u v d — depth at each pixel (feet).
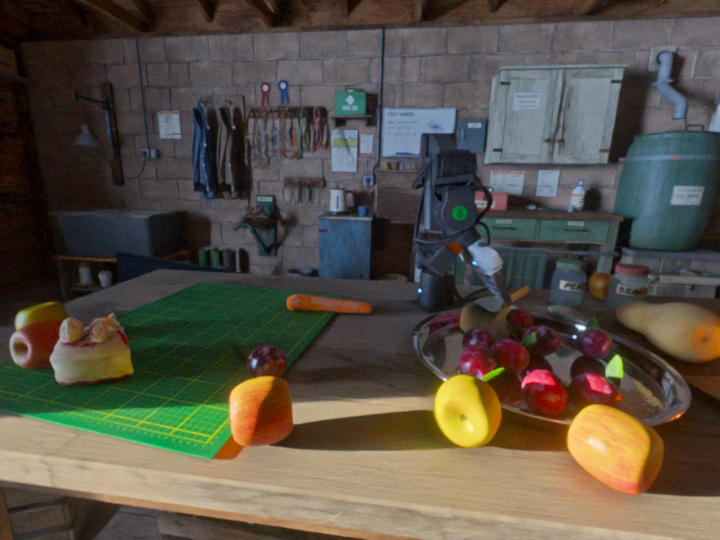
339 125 10.265
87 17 10.865
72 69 10.935
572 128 8.721
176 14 10.505
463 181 2.021
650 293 8.317
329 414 1.558
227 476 1.224
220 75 10.393
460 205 1.933
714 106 8.937
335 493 1.165
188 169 11.164
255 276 3.751
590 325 2.206
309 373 1.884
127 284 3.394
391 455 1.331
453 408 1.340
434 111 9.805
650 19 8.749
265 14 9.329
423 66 9.627
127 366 1.749
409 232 10.689
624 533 1.052
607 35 8.923
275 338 2.268
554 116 8.668
